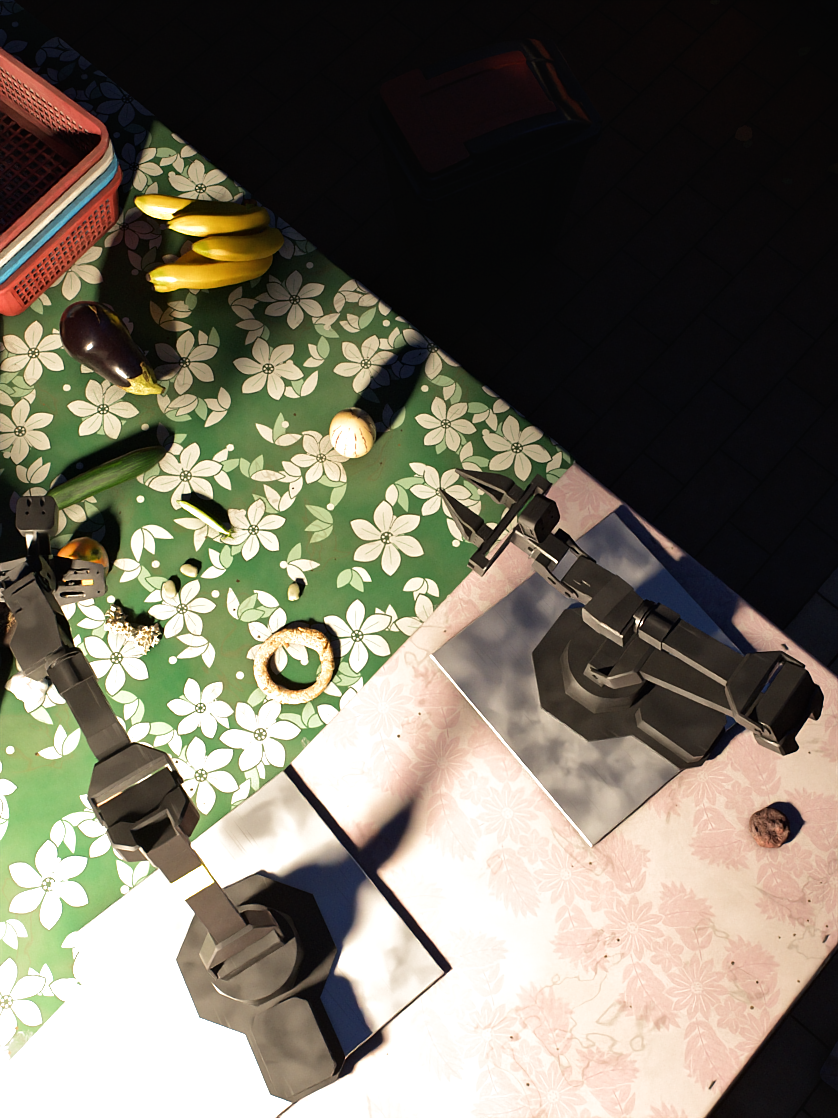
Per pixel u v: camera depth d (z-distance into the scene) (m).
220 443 2.093
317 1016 1.820
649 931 1.898
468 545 2.062
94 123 2.022
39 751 1.930
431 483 2.090
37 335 2.134
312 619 2.012
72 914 1.863
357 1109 1.806
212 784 1.929
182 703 1.963
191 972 1.829
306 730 1.960
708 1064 1.847
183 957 1.835
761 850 1.942
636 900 1.911
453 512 1.743
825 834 1.954
